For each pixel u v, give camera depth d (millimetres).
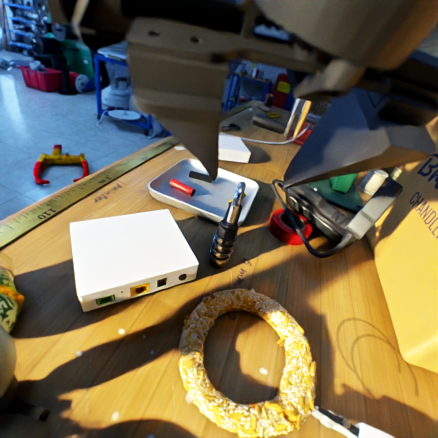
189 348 168
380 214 212
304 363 177
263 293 243
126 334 177
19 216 237
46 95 3174
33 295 179
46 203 263
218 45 62
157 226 243
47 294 183
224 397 152
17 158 1770
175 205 316
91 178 325
